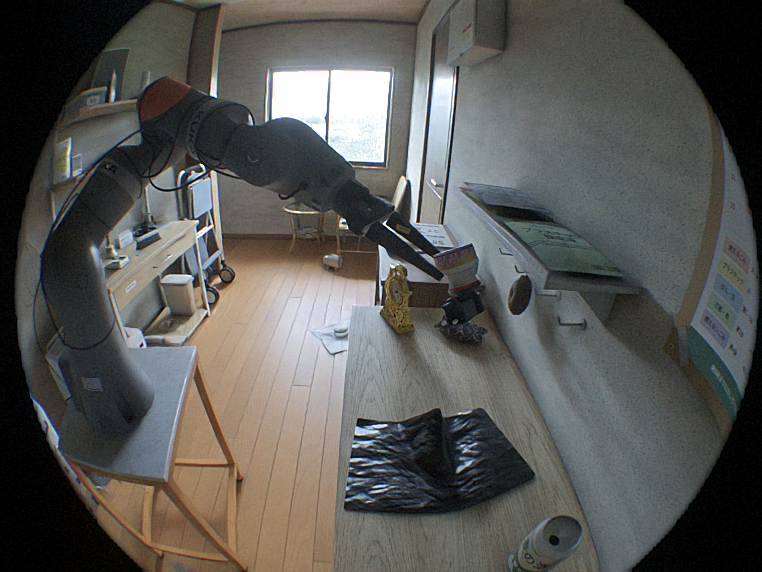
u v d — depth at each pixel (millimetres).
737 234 180
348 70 2921
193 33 1797
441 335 850
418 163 2516
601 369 446
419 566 347
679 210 289
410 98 3043
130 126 1483
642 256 367
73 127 919
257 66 2785
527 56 654
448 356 775
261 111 3018
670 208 306
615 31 314
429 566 347
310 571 869
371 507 431
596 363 461
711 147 203
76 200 468
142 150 558
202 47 1894
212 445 1308
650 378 334
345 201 514
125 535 708
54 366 857
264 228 3608
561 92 537
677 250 298
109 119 1245
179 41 1671
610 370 423
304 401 1641
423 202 2281
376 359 750
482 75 997
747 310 163
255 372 1789
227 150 482
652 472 282
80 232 468
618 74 354
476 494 449
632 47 291
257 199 3452
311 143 502
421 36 2416
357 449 528
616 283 365
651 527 229
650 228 348
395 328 854
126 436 553
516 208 619
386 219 553
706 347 233
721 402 187
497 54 835
